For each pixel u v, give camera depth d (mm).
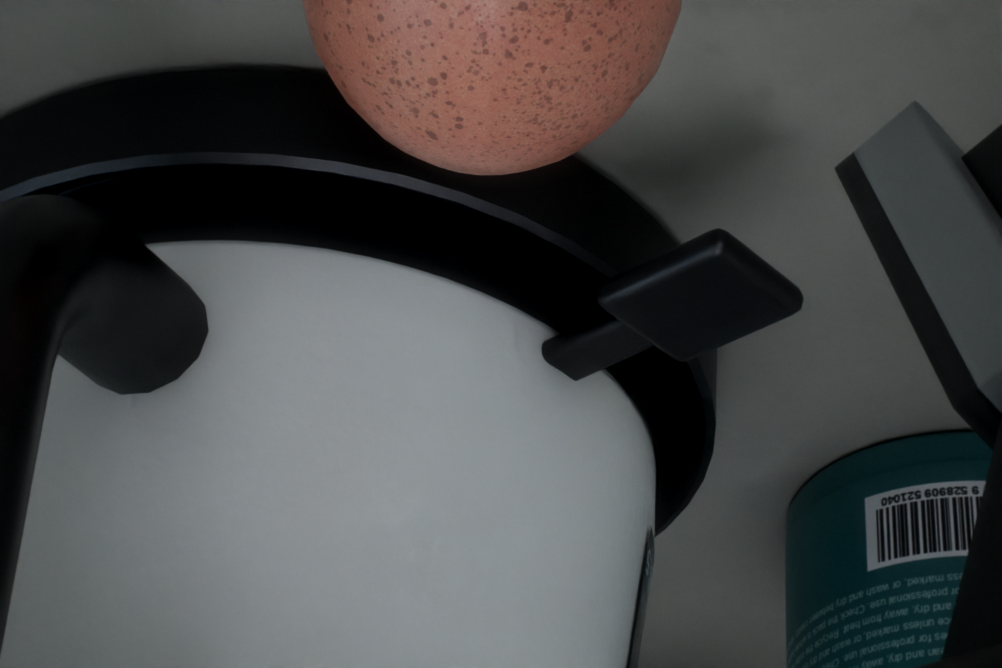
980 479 456
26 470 288
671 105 380
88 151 372
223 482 345
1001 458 93
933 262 113
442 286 373
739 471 486
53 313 301
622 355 377
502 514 361
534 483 368
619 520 390
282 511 343
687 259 353
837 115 379
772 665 571
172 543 340
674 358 377
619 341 374
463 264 378
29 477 290
